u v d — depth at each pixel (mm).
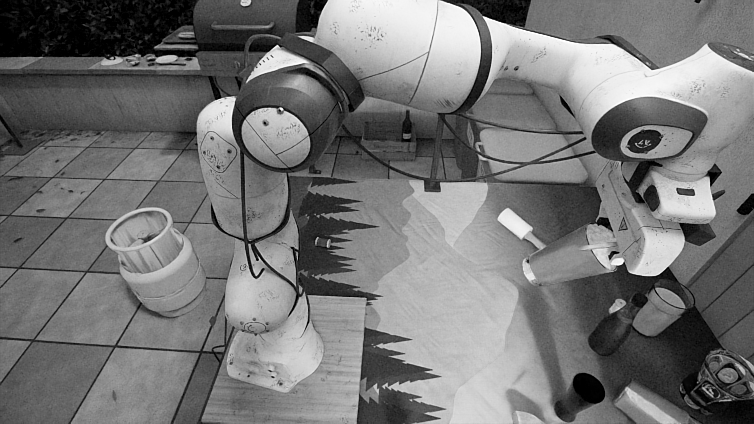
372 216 1235
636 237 497
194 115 2936
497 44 361
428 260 1092
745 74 344
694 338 901
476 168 2100
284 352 746
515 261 1090
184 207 2331
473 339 901
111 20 2984
